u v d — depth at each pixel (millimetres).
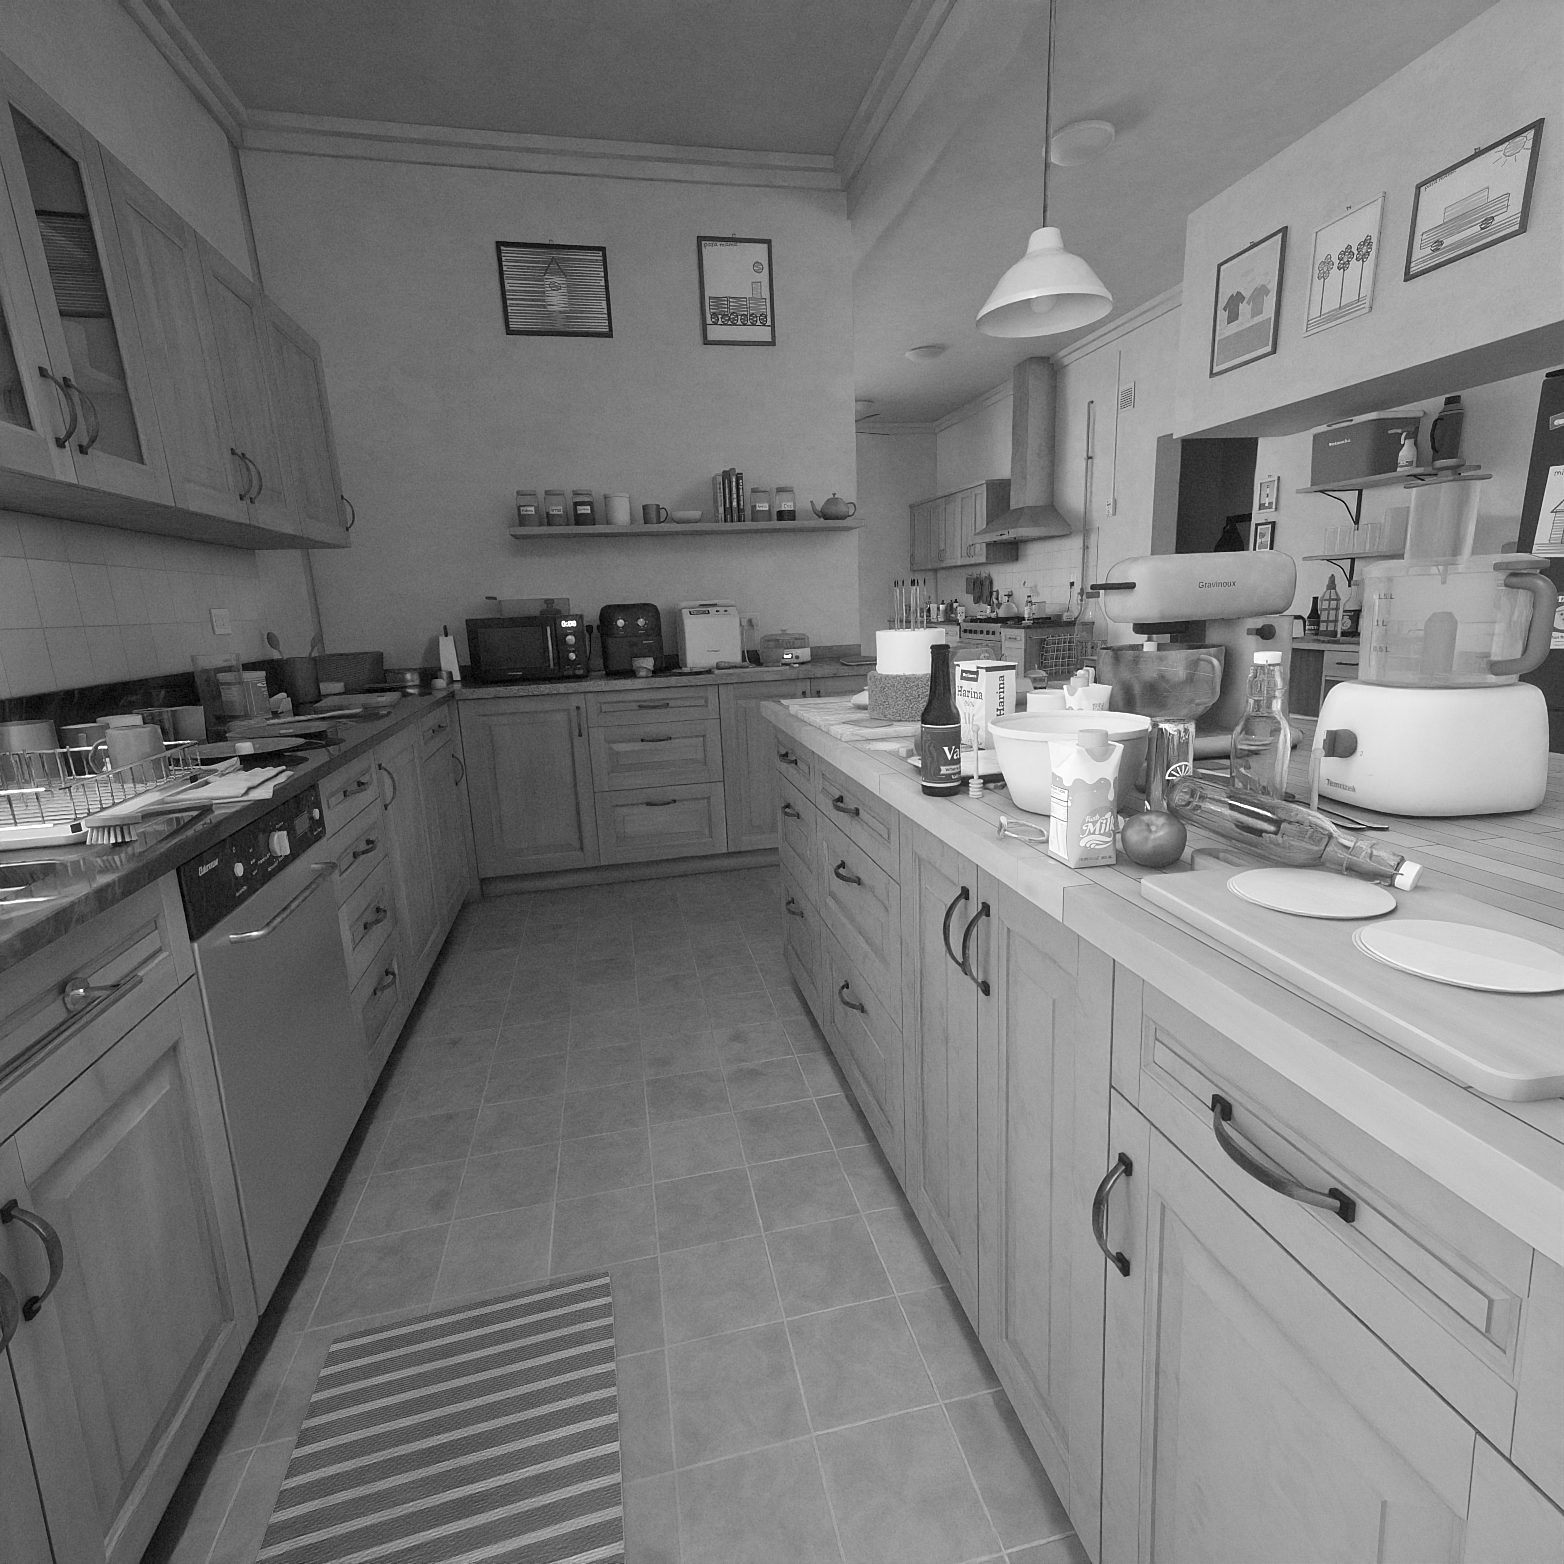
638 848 3645
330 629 3754
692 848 3697
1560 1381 460
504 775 3468
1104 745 896
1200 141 3827
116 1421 1017
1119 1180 851
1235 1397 714
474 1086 2175
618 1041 2360
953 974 1257
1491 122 3097
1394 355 3488
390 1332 1452
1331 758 1136
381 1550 1128
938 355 6793
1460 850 933
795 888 2350
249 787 1512
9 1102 878
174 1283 1146
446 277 3594
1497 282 3102
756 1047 2295
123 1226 1047
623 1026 2442
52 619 1951
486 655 3526
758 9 2840
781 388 3961
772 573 4116
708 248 3776
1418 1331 538
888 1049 1625
